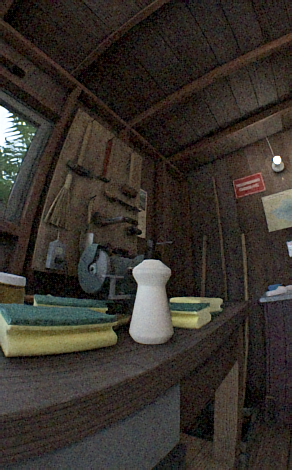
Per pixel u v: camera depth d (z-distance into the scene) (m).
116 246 0.969
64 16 0.770
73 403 0.077
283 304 0.830
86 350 0.180
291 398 0.520
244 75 1.206
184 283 1.609
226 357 0.389
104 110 1.244
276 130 1.701
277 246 1.326
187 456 0.287
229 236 1.605
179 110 1.465
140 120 1.412
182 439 0.386
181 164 2.072
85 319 0.193
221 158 1.998
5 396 0.057
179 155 1.855
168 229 1.654
